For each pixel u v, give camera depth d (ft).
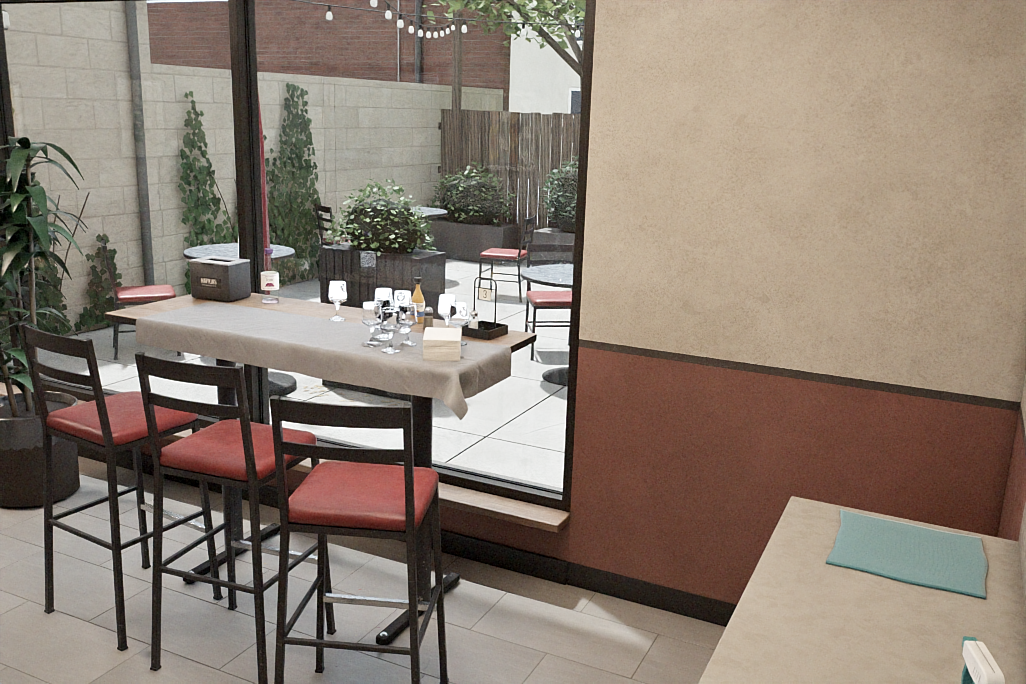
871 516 7.208
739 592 11.051
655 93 10.261
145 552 12.113
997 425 9.422
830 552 6.625
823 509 7.348
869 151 9.420
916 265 9.446
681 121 10.198
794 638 5.519
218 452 9.484
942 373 9.549
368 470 9.113
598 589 11.893
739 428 10.630
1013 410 9.329
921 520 9.947
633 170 10.553
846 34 9.292
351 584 11.934
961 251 9.238
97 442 10.034
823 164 9.639
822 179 9.674
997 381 9.338
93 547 12.721
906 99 9.175
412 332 10.794
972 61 8.861
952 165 9.116
